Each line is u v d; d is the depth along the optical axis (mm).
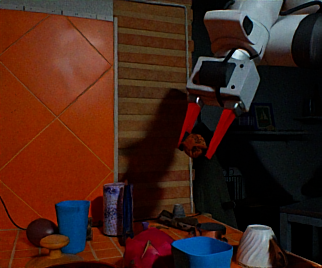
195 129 2194
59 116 871
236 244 696
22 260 602
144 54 971
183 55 1018
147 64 976
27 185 837
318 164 2660
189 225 787
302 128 2598
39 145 851
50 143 860
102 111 911
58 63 876
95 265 468
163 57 992
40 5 875
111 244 701
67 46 886
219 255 355
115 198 759
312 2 591
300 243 2068
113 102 923
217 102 517
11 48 837
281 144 2538
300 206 1041
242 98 486
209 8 2365
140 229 822
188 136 495
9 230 814
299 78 2627
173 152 993
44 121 858
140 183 953
